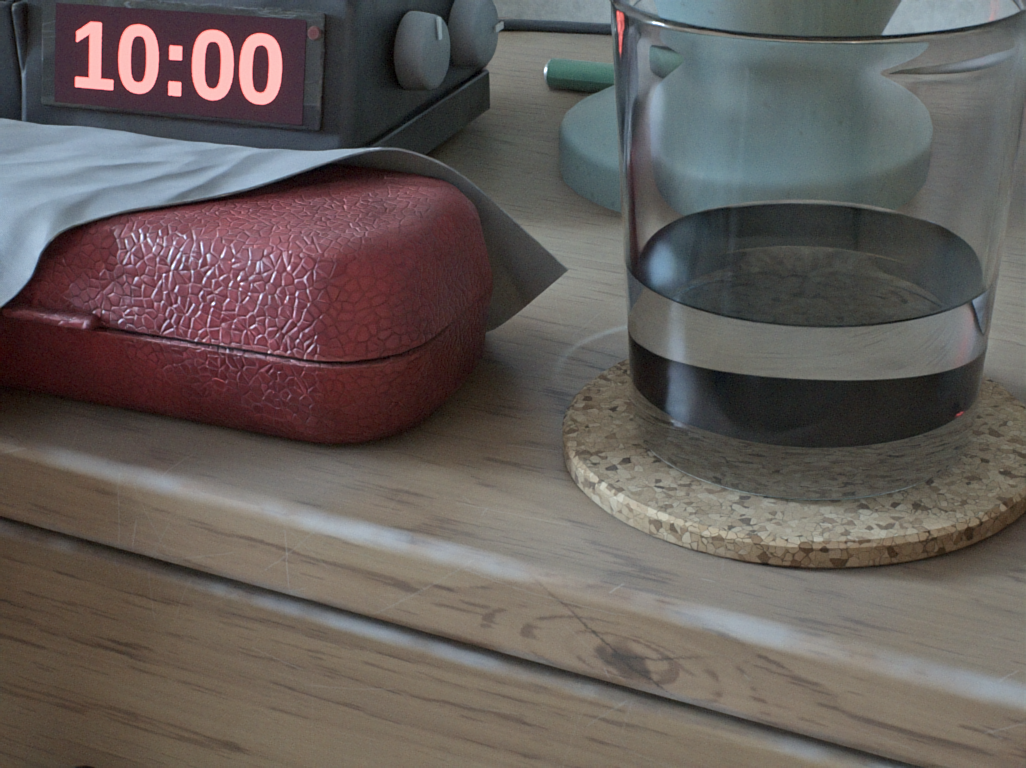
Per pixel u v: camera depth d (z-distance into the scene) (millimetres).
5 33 529
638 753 332
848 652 297
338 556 343
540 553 328
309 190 383
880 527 322
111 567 382
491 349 416
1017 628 301
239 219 367
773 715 308
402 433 376
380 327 353
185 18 506
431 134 549
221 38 503
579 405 373
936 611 306
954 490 334
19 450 376
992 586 313
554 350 414
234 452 369
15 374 392
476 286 381
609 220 498
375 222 363
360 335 352
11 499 383
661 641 314
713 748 323
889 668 294
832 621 304
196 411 375
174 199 376
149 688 392
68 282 374
